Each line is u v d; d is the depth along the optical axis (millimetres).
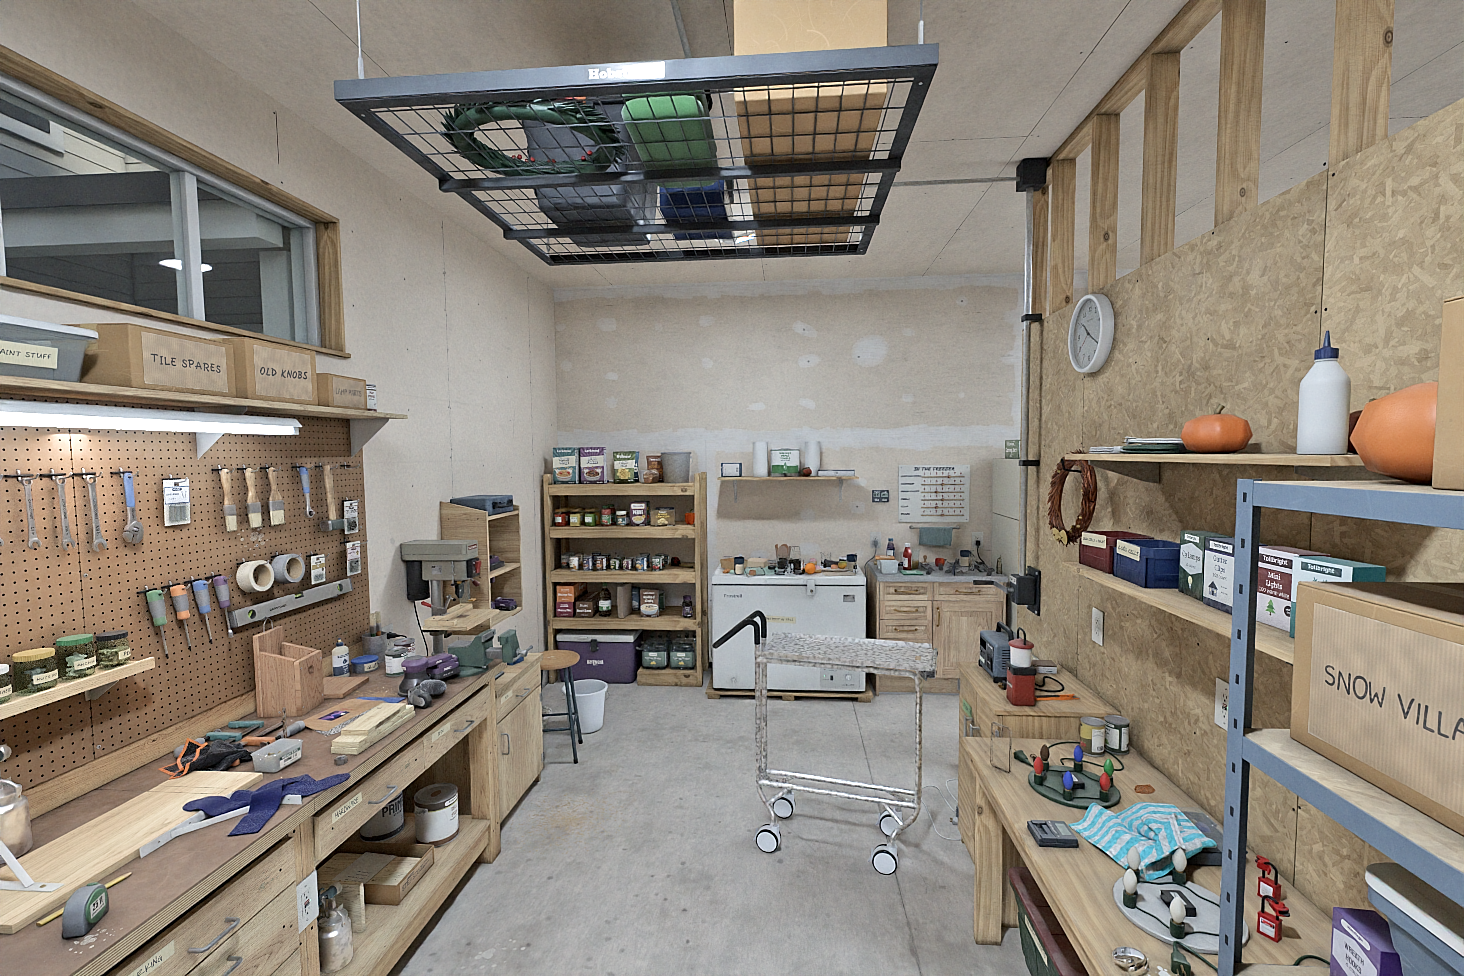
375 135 2815
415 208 3470
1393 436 925
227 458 2267
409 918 2307
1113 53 2284
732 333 5393
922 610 4829
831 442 5384
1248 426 1629
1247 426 1626
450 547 3266
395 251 3292
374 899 2376
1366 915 1066
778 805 3276
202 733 2170
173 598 2037
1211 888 1586
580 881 2813
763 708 3194
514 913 2621
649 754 3992
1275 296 1644
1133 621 2331
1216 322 1871
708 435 5466
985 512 5316
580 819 3290
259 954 1628
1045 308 3381
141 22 2004
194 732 2141
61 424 1591
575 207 1996
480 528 3684
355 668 2793
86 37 1846
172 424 1872
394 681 2689
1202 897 1531
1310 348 1534
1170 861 1625
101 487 1851
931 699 4828
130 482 1904
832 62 1275
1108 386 2506
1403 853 807
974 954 2383
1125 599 2386
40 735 1698
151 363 1782
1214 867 1665
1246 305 1748
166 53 2084
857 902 2664
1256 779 1718
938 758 3903
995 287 5194
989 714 2568
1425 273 1256
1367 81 1447
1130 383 2345
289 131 2596
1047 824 1819
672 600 5585
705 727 4376
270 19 2062
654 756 3965
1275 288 1643
